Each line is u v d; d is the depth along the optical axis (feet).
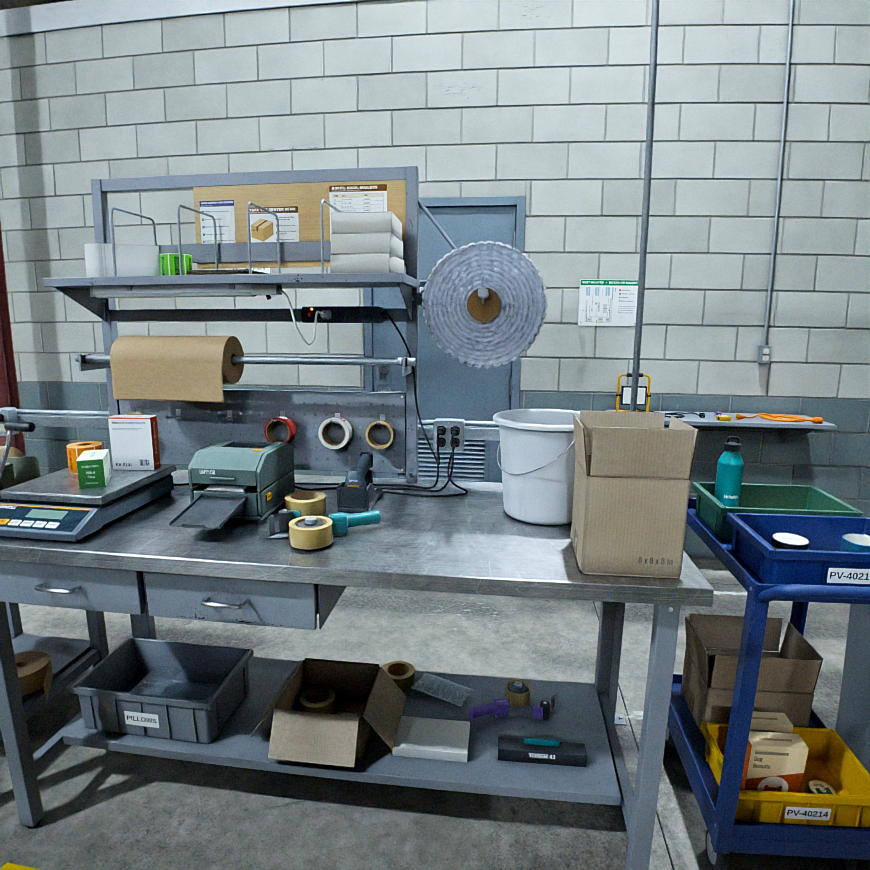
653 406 11.429
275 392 6.433
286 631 8.960
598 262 11.072
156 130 11.597
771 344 10.939
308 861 5.040
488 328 5.033
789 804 4.579
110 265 5.816
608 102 10.504
